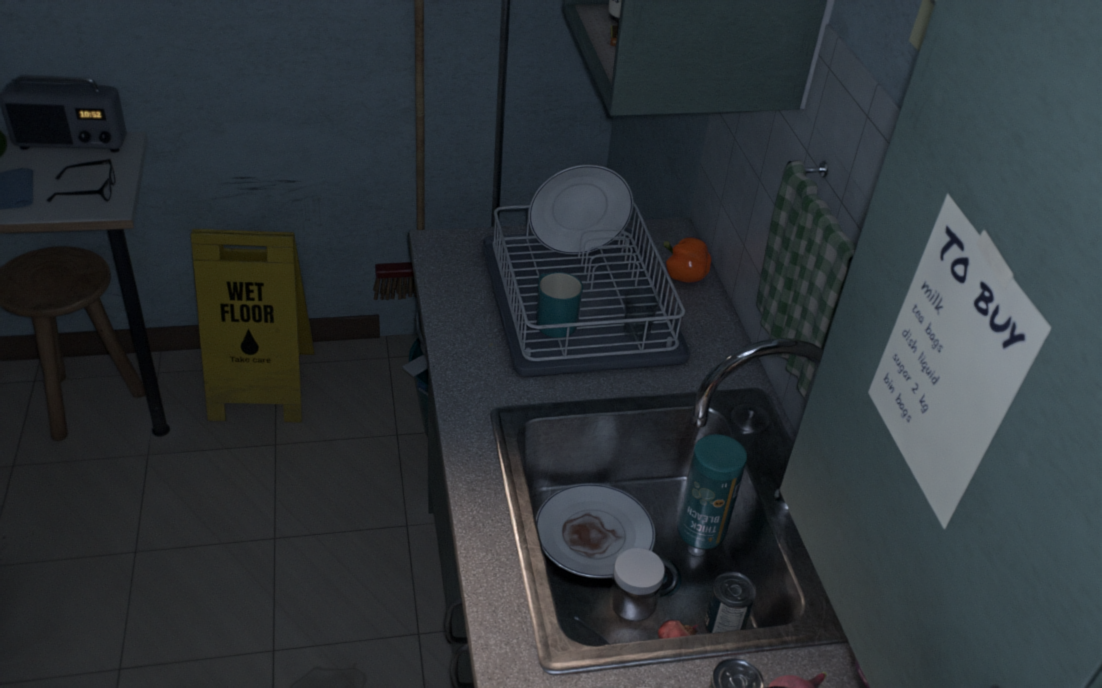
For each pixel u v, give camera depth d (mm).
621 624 1809
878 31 1579
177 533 2806
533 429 1926
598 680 1535
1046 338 712
